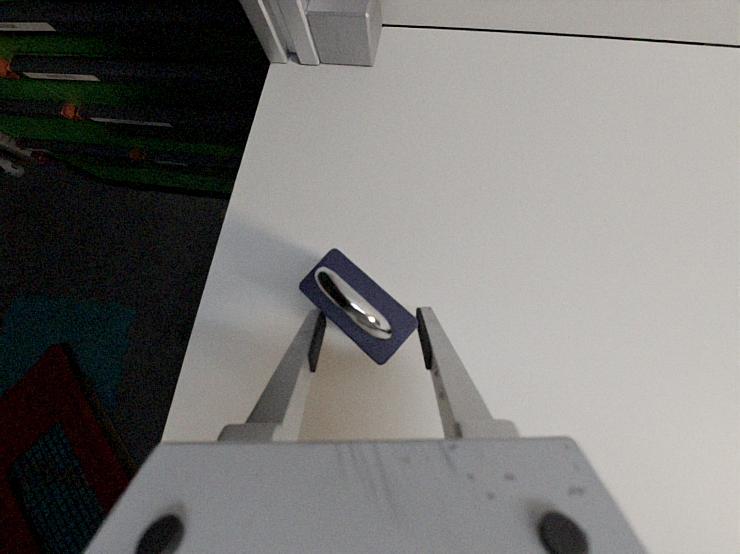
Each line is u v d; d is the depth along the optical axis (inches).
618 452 5.60
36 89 22.26
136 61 17.38
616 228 6.42
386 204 7.13
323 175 7.47
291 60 8.31
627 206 6.49
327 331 6.68
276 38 7.56
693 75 6.92
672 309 5.98
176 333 43.12
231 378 6.71
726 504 5.24
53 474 41.00
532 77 7.37
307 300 6.88
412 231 6.92
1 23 14.94
